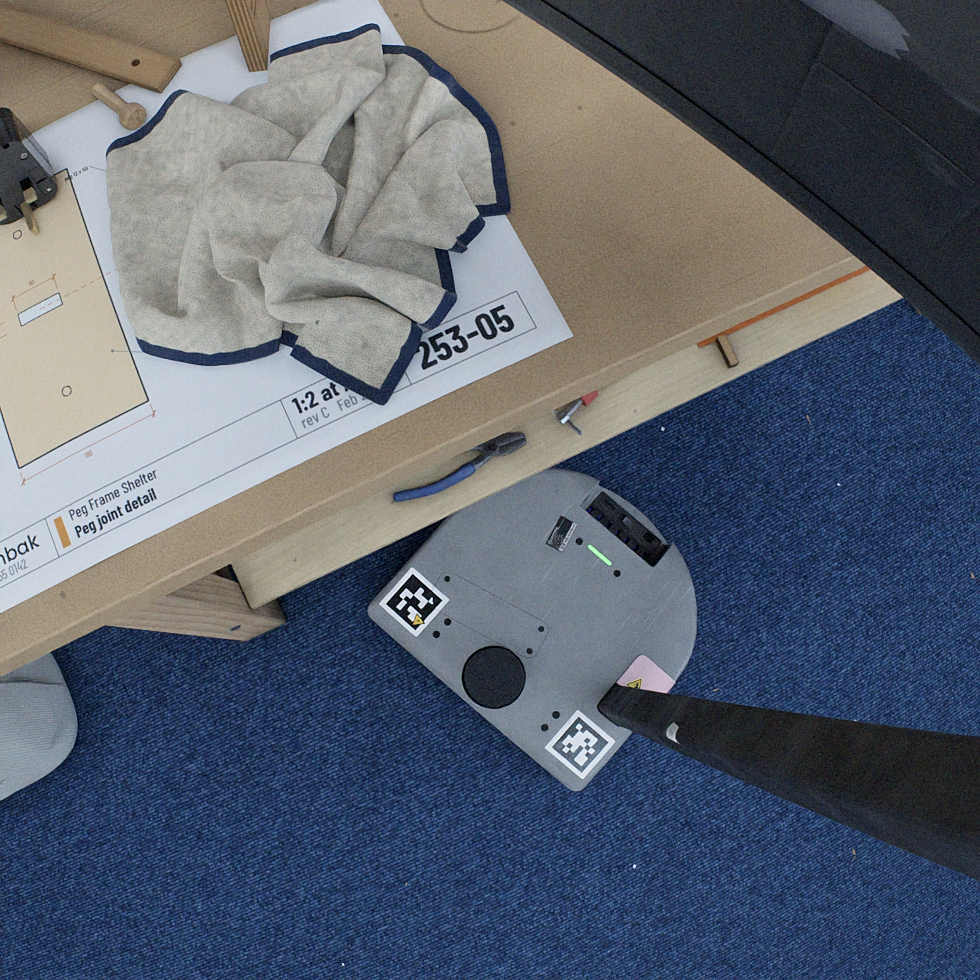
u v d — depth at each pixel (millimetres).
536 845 1168
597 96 535
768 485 1266
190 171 514
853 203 115
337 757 1188
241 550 493
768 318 1103
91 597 472
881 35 83
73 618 470
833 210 119
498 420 496
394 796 1179
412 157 501
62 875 1146
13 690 984
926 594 1238
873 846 1168
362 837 1168
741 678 1214
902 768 288
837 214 119
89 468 485
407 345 490
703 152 528
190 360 495
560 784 1185
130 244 505
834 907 1151
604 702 1025
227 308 495
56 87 536
